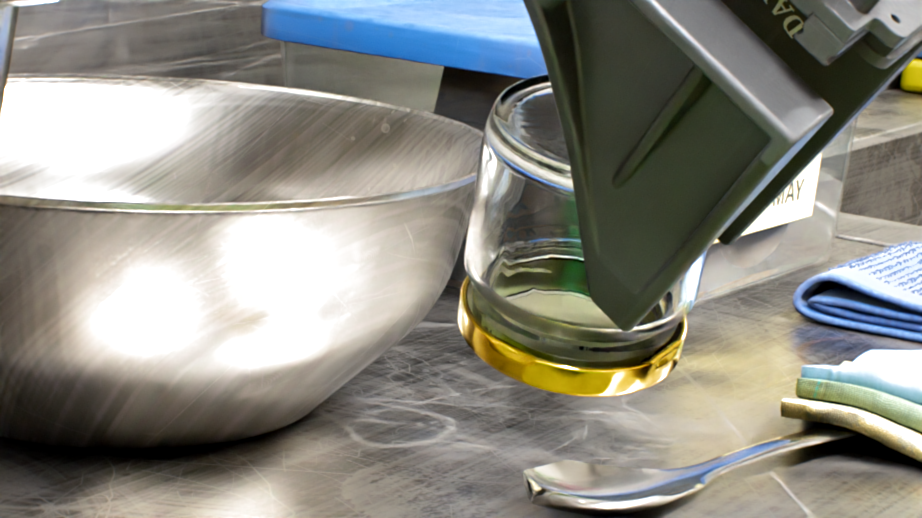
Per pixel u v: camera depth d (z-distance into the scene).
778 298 0.829
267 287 0.545
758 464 0.616
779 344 0.757
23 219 0.522
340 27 0.793
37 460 0.579
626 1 0.424
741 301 0.820
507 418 0.646
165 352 0.544
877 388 0.636
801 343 0.761
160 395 0.560
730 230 0.502
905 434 0.619
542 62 0.740
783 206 0.839
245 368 0.558
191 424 0.579
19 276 0.530
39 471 0.570
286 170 0.725
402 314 0.590
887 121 1.339
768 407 0.676
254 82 0.886
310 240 0.545
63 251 0.526
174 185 0.733
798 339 0.766
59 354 0.542
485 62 0.755
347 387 0.669
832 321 0.787
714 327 0.776
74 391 0.555
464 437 0.624
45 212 0.521
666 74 0.426
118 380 0.550
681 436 0.639
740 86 0.398
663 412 0.663
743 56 0.406
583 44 0.434
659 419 0.655
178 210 0.521
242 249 0.536
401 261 0.575
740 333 0.770
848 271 0.797
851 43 0.407
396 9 0.854
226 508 0.550
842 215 1.016
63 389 0.555
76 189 0.727
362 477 0.582
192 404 0.568
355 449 0.606
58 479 0.565
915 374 0.678
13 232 0.525
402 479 0.582
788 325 0.786
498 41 0.751
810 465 0.618
